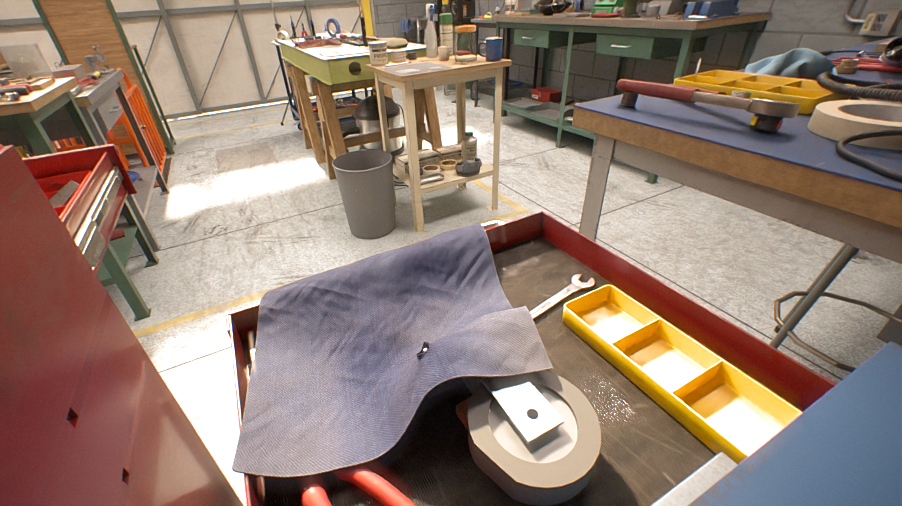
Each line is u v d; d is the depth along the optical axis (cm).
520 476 26.9
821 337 137.1
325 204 247.8
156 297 176.6
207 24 435.0
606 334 42.9
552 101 357.7
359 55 201.6
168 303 172.6
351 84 237.5
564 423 30.4
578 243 54.2
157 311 168.4
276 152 339.6
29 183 20.7
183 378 137.0
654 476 30.6
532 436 28.7
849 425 20.4
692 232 197.8
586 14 264.2
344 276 48.0
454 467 32.0
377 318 45.3
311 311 45.1
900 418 20.6
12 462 14.1
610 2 256.8
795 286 159.9
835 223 41.9
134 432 23.3
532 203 233.7
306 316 44.7
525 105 356.9
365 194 192.9
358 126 292.6
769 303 152.5
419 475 31.6
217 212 246.5
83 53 296.1
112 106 213.8
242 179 291.1
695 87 60.0
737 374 35.6
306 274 185.3
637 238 195.9
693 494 20.2
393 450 33.5
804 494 17.8
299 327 43.9
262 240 214.2
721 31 212.7
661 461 31.5
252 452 30.1
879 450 19.3
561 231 56.6
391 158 196.8
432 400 37.4
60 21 283.1
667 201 226.8
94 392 20.5
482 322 36.4
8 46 370.3
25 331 16.9
